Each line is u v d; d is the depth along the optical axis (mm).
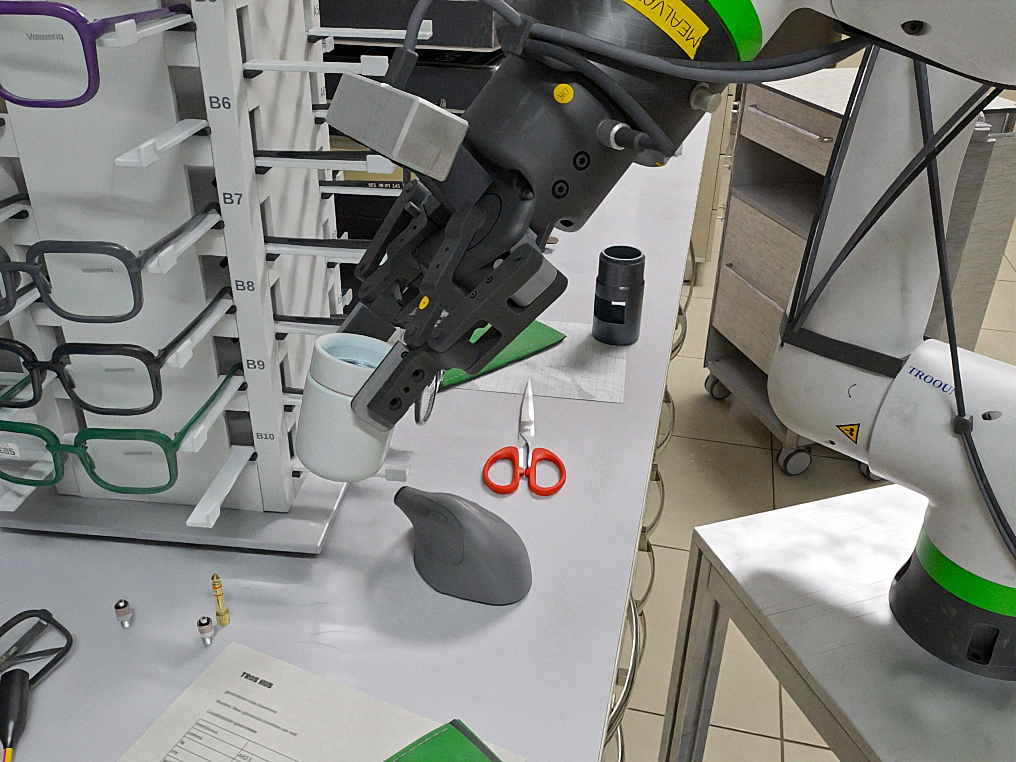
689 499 2119
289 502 677
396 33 641
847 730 759
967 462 743
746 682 1642
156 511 675
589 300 1069
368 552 669
